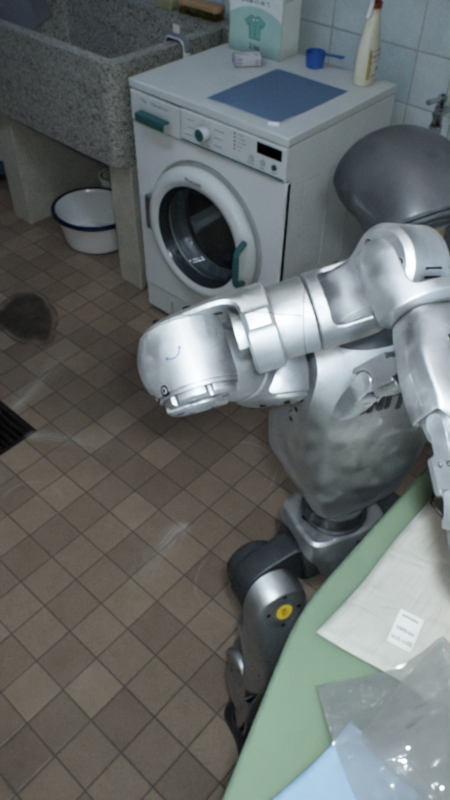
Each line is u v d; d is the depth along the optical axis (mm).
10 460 2018
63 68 2138
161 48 2100
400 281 438
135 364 2331
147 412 2168
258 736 631
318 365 681
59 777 1411
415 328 429
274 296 487
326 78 1966
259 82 1935
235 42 2114
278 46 2026
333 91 1895
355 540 953
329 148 1835
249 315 476
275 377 654
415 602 728
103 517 1877
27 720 1491
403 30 1944
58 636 1630
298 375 662
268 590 951
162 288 2416
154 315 2528
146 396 2220
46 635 1631
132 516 1881
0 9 2499
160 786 1402
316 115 1775
